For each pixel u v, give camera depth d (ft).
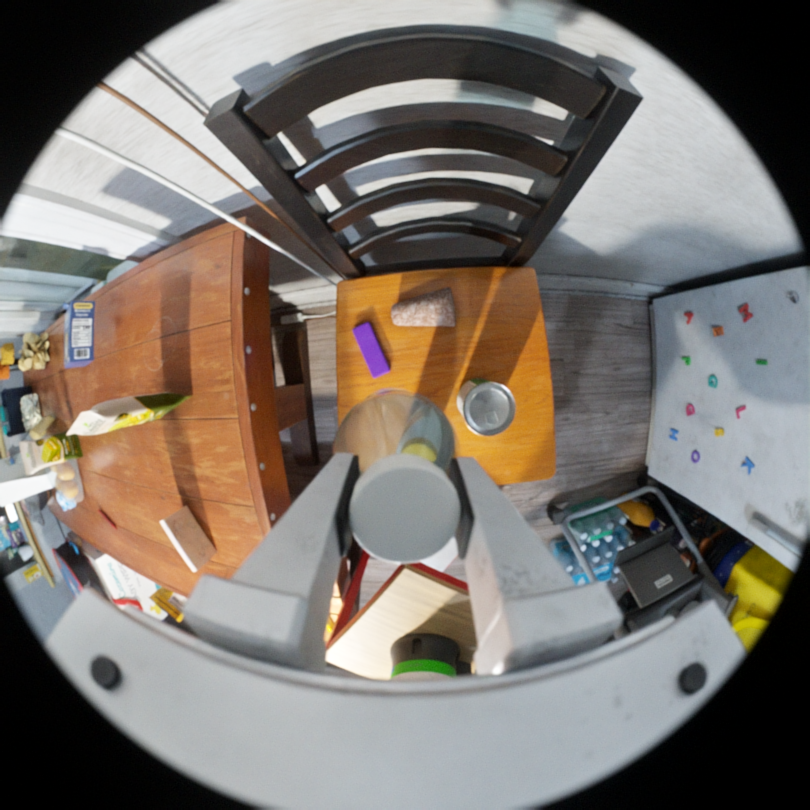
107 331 1.246
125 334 1.223
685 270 1.914
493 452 1.697
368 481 0.242
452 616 1.526
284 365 3.629
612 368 3.364
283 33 0.296
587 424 3.503
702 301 1.897
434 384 1.687
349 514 0.245
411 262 1.710
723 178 0.501
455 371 1.664
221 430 1.198
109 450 1.361
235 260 1.091
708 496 1.854
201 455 1.234
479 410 1.326
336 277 2.874
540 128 0.741
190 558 1.124
